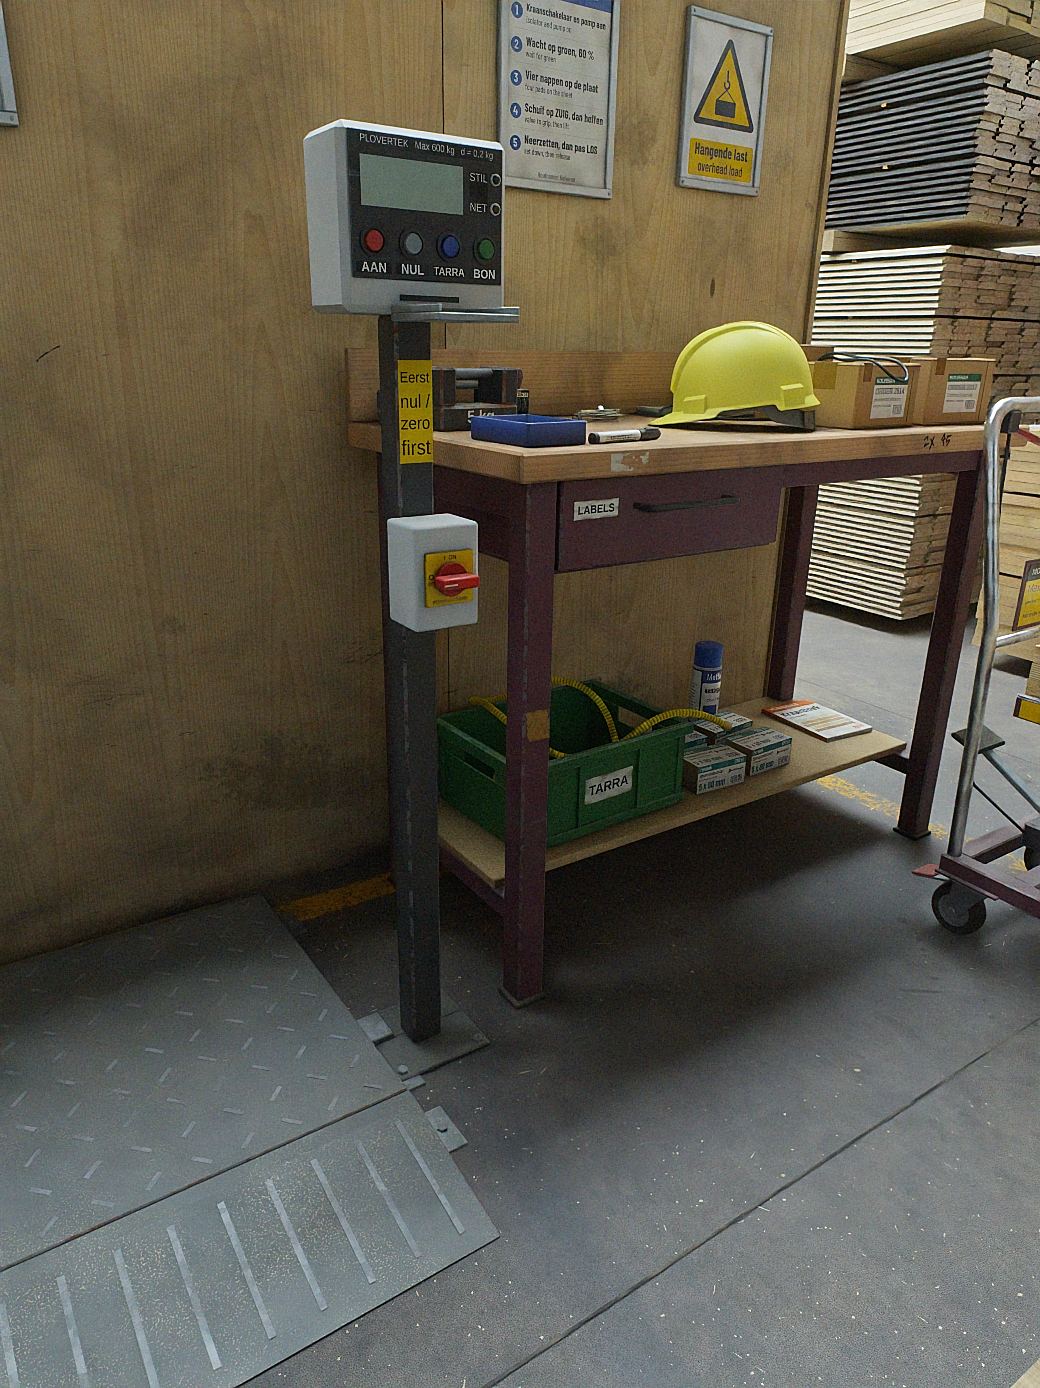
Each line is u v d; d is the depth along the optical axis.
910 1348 1.045
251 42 1.444
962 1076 1.439
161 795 1.719
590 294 1.910
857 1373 1.018
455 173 1.052
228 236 1.506
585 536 1.360
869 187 3.444
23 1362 0.989
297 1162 1.219
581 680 2.205
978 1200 1.229
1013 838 1.813
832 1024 1.545
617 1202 1.216
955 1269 1.136
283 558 1.715
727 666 2.475
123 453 1.515
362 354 1.590
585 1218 1.193
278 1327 1.046
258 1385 0.996
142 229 1.437
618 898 1.886
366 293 1.039
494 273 1.114
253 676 1.750
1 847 1.590
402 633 1.242
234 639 1.709
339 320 1.644
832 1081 1.424
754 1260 1.142
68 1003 1.500
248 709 1.764
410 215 1.038
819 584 3.896
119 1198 1.162
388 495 1.203
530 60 1.687
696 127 1.922
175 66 1.398
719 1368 1.021
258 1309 1.058
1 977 1.558
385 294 1.051
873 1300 1.097
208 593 1.658
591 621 2.168
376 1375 1.007
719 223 2.036
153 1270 1.084
